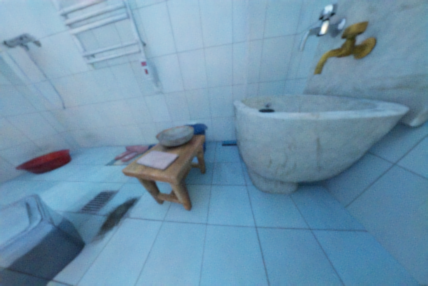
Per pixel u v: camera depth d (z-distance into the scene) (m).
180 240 0.373
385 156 0.291
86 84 0.868
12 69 0.846
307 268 0.283
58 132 1.107
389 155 0.283
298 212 0.412
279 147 0.269
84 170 0.836
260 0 0.540
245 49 0.619
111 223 0.445
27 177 0.830
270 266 0.295
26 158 0.908
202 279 0.287
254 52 0.663
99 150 1.166
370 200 0.326
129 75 0.803
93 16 0.573
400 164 0.264
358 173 0.357
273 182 0.497
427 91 0.207
